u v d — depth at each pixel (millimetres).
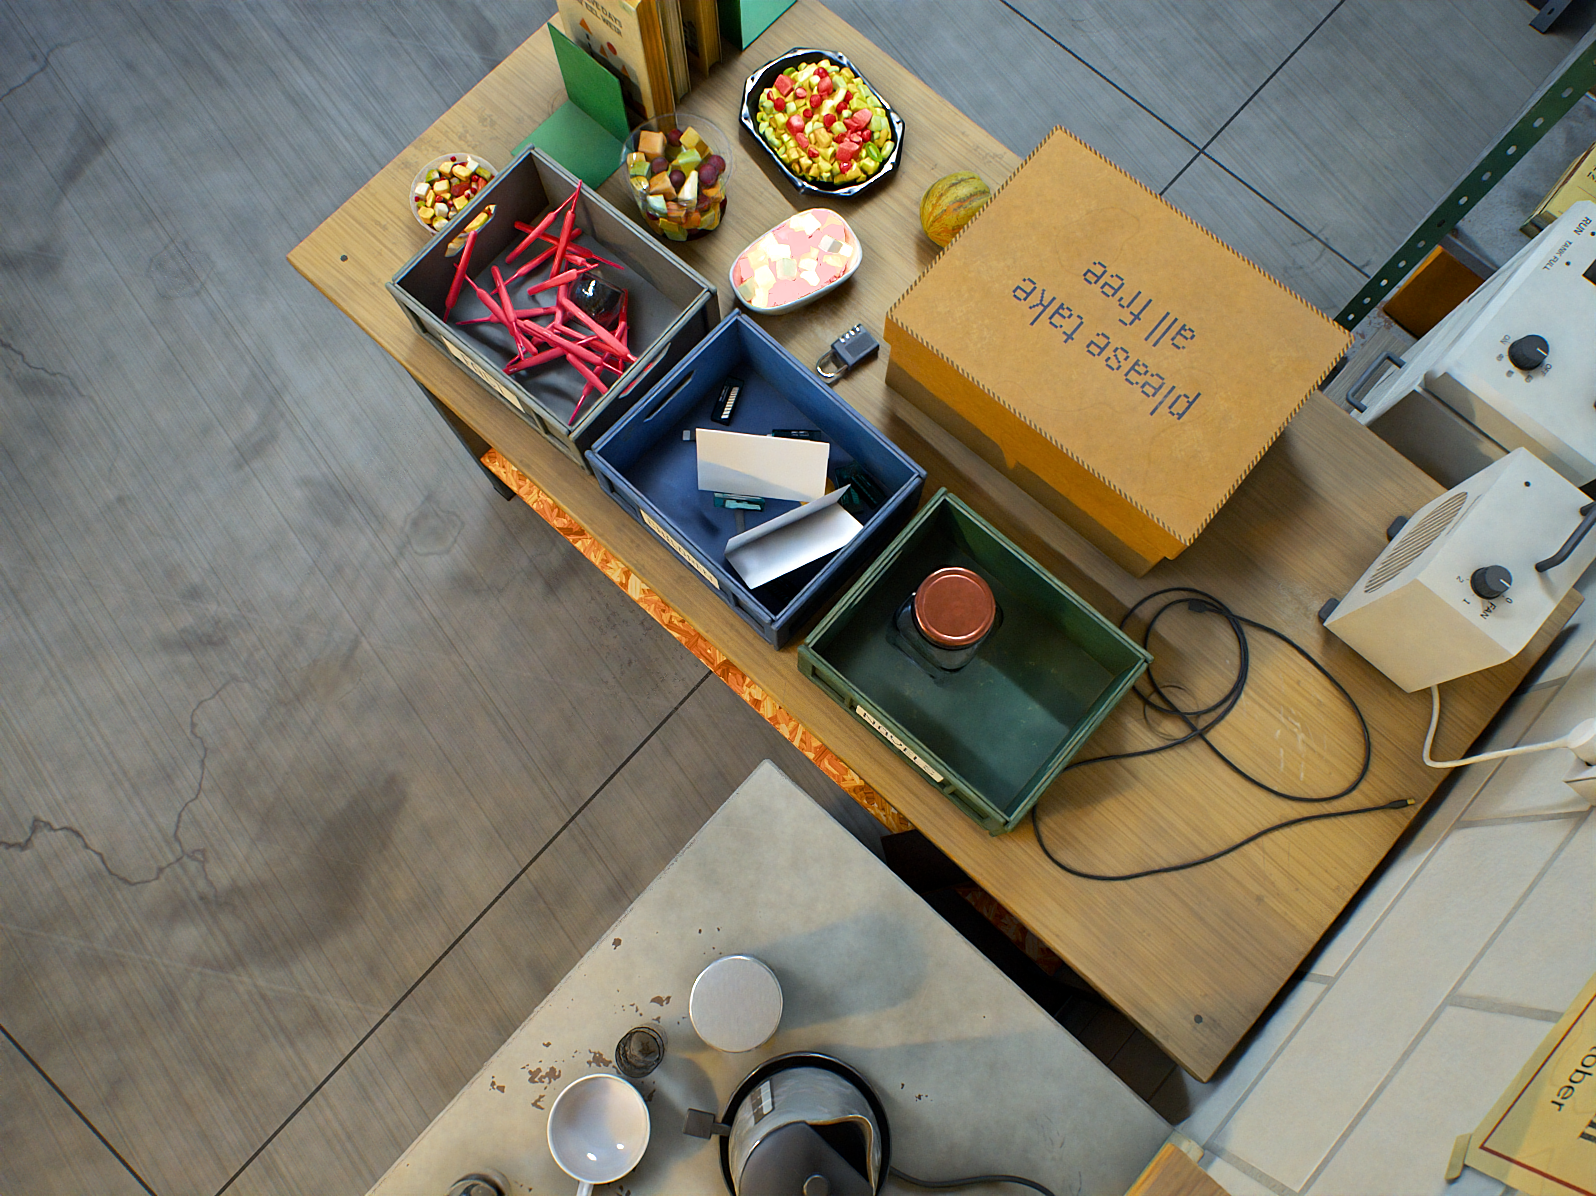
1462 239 1799
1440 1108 917
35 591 2264
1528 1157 787
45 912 2132
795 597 1257
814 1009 1240
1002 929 1917
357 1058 2078
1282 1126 1107
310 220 2442
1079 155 1315
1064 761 1219
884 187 1501
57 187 2457
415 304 1331
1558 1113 794
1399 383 1654
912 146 1514
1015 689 1346
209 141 2482
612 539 1396
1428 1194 851
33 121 2491
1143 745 1344
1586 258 1439
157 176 2463
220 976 2108
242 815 2171
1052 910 1303
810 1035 1235
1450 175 2477
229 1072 2072
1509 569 1153
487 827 2169
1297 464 1420
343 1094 2065
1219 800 1331
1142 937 1297
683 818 2174
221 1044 2083
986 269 1283
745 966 1155
